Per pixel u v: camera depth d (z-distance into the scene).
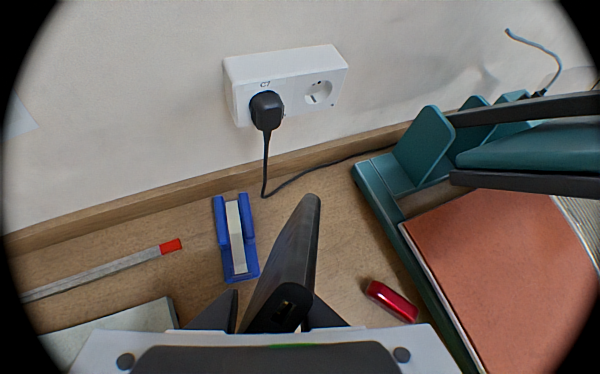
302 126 0.482
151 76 0.282
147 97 0.301
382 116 0.571
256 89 0.305
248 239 0.440
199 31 0.263
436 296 0.452
